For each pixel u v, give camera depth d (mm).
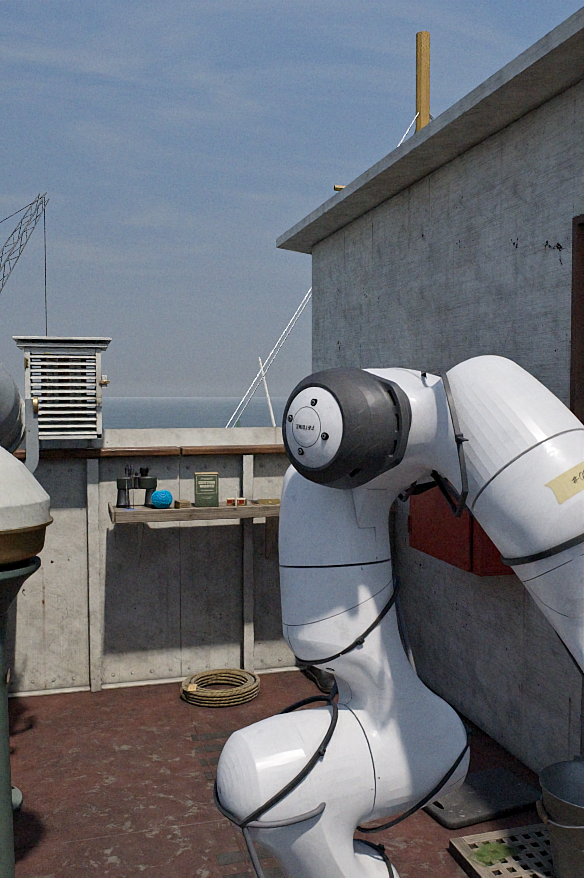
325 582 726
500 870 2189
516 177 2911
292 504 752
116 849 2366
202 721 3307
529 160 2826
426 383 703
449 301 3443
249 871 2254
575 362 2582
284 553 756
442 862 2298
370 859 760
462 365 637
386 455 640
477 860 2235
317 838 695
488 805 2565
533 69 2451
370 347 4357
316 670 3748
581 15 2174
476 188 3198
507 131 2964
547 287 2734
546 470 567
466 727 789
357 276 4535
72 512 3636
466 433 608
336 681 806
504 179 2991
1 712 1818
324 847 698
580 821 2036
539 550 567
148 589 3747
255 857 682
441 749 749
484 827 2485
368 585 731
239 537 3855
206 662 3841
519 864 2217
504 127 2987
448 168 3430
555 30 2292
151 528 3737
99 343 3636
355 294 4572
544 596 597
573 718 2625
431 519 3131
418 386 677
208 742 3105
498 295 3048
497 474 589
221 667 3862
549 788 2236
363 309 4451
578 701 2598
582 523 556
